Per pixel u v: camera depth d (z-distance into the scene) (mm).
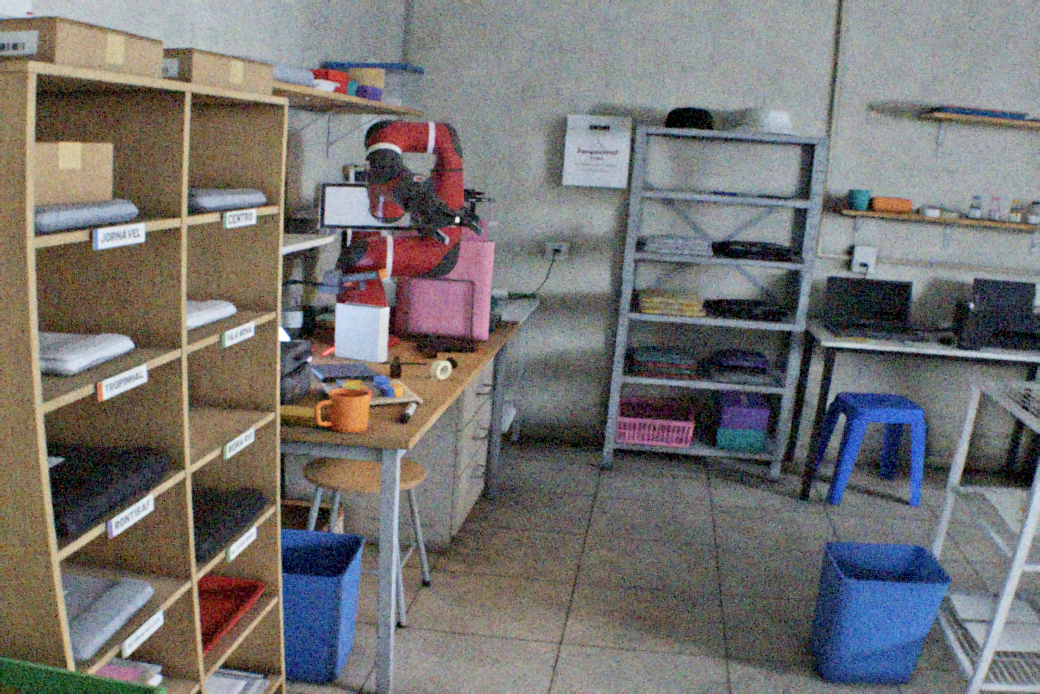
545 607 2714
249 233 1840
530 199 4085
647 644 2512
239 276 1867
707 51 3812
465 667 2357
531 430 4359
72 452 1469
